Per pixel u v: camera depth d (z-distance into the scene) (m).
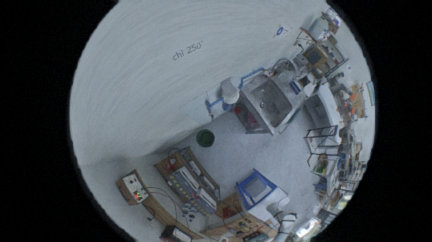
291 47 0.588
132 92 0.186
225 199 1.024
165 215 0.291
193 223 0.502
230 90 0.566
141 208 0.237
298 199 1.114
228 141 1.457
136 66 0.139
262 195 1.213
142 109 0.276
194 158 1.261
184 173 0.752
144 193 0.302
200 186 0.822
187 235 0.217
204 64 0.314
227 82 0.570
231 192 1.227
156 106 0.331
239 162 1.380
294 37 0.415
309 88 0.918
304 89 0.896
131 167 0.477
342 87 0.704
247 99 0.779
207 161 1.354
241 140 1.473
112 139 0.209
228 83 0.579
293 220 0.196
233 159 1.388
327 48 0.880
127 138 0.313
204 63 0.309
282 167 1.374
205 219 0.698
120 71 0.108
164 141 0.822
